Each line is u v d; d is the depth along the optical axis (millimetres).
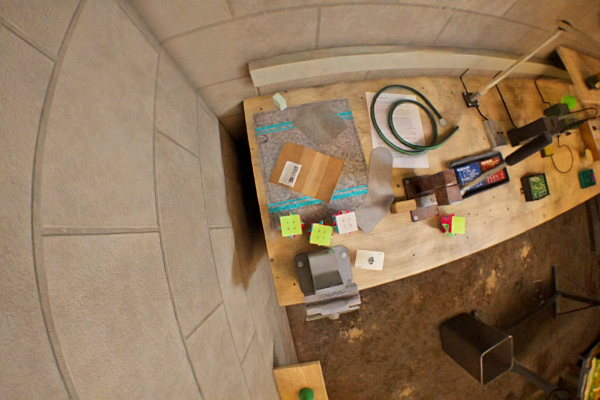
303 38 472
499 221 626
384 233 629
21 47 94
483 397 1286
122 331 187
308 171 642
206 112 643
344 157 655
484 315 1406
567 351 1281
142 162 299
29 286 101
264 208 642
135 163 281
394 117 675
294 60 515
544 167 651
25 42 97
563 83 718
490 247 1481
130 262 235
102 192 209
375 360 1388
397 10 399
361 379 1367
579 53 442
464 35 474
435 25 444
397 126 671
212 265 492
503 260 1463
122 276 215
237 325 540
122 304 201
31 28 99
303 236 631
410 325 1419
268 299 998
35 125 122
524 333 1358
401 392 1339
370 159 655
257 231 1113
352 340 1414
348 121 670
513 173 648
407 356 1384
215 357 373
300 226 574
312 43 494
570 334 1310
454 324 1324
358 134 664
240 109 750
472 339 1079
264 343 734
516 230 620
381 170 650
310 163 645
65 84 154
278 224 632
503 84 701
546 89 705
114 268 205
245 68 542
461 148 661
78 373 114
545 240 1471
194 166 502
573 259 1430
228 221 688
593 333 1276
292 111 676
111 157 231
